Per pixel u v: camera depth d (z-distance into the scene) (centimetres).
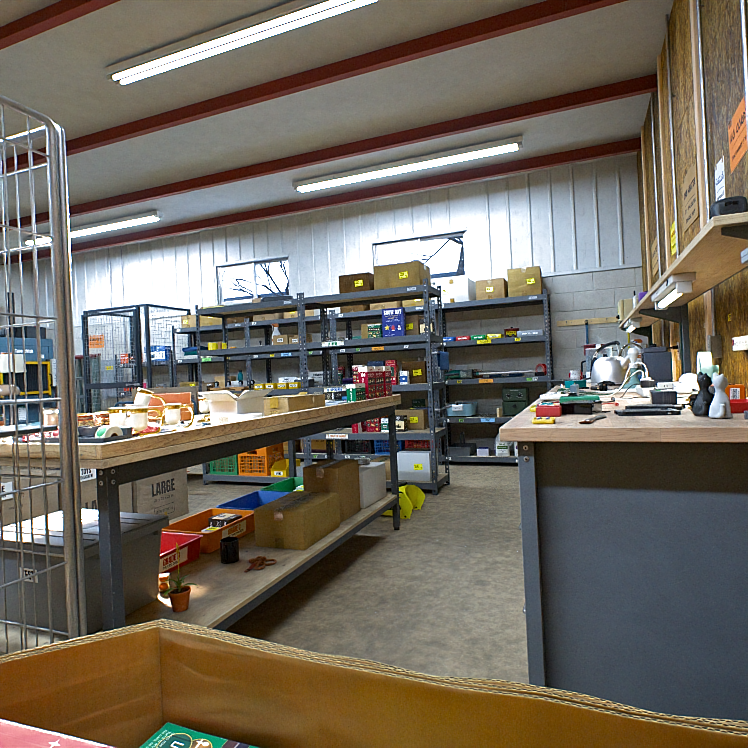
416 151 521.1
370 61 356.4
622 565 129.0
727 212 123.8
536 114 428.3
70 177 545.7
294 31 331.5
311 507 256.3
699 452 122.6
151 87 386.8
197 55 335.8
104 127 443.4
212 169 542.1
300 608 241.7
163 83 382.4
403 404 654.1
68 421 131.8
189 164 527.0
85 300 853.4
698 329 293.5
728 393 159.6
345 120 450.8
